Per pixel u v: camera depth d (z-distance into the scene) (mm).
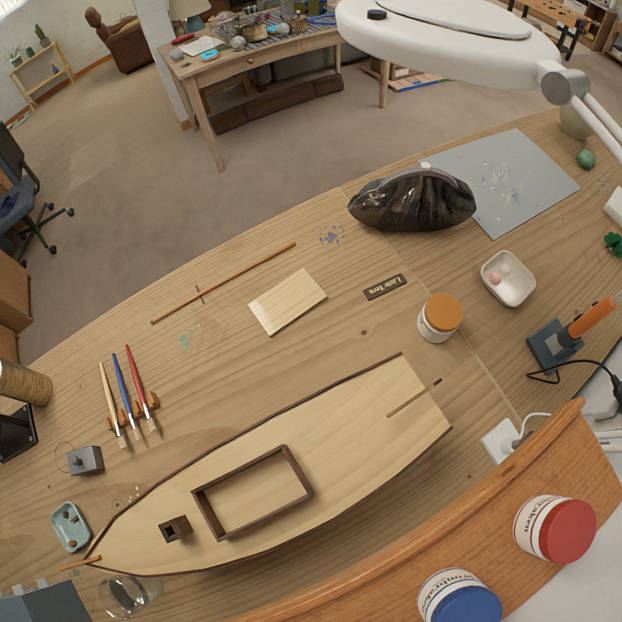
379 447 315
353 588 165
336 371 519
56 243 1887
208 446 480
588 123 128
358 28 160
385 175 686
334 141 2040
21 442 469
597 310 362
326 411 335
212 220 1818
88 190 2079
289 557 402
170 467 466
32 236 1820
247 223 1788
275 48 1435
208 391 517
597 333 505
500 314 538
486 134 745
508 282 558
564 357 457
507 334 522
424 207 545
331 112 2192
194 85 1389
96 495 443
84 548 398
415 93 2285
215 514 294
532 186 659
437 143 1999
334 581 178
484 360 507
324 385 511
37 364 552
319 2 1445
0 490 432
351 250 609
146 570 260
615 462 227
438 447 458
